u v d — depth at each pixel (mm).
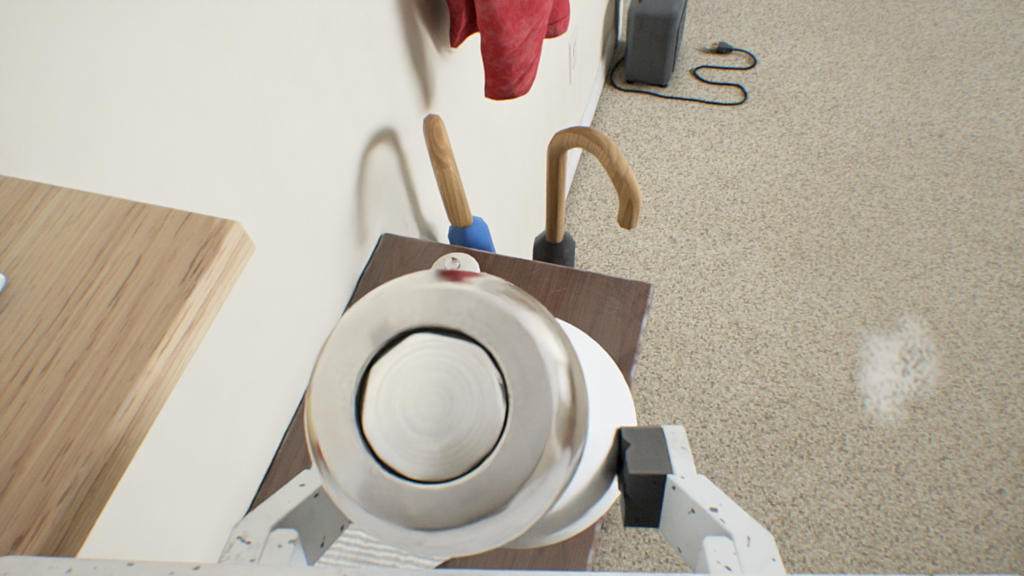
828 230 1627
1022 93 1796
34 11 327
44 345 250
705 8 2119
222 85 466
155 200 428
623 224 682
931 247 1571
